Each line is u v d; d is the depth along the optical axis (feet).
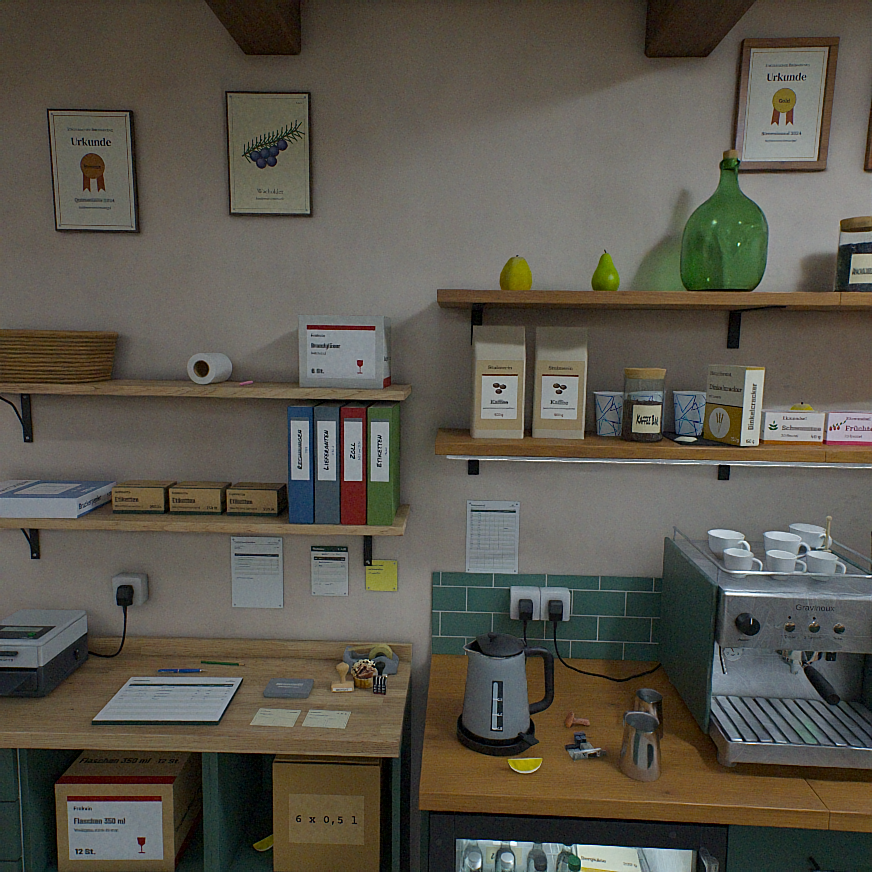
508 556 6.461
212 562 6.581
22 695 5.856
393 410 5.637
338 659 6.597
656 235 6.041
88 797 5.747
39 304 6.316
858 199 5.946
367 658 6.461
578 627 6.505
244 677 6.239
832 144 5.896
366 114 5.996
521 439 5.659
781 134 5.870
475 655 5.098
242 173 6.054
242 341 6.294
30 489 6.085
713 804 4.547
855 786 4.773
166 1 5.938
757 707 5.209
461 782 4.708
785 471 6.272
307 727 5.457
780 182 5.950
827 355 6.124
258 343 6.291
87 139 6.065
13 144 6.139
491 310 6.176
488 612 6.517
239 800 6.108
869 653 4.870
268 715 5.618
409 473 6.399
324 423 5.593
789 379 6.163
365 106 5.988
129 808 5.757
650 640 6.496
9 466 6.527
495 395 5.649
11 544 6.627
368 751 5.301
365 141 6.026
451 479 6.392
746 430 5.345
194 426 6.414
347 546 6.495
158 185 6.139
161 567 6.606
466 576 6.479
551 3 5.829
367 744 5.294
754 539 6.364
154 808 5.757
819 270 6.033
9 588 6.686
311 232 6.144
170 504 5.941
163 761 6.023
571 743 5.180
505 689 5.016
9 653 5.762
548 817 4.669
